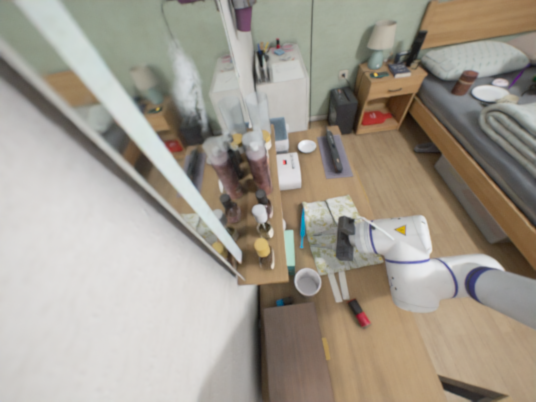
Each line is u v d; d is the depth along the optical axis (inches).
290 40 67.93
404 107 76.05
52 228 4.44
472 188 54.08
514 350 41.39
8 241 3.72
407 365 20.41
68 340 4.50
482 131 51.63
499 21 65.00
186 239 10.11
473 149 53.79
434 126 64.74
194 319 10.01
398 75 64.57
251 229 20.97
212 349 11.62
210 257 12.82
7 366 3.53
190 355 9.29
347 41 68.95
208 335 11.32
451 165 62.22
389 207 63.44
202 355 10.39
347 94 77.29
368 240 21.36
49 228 4.38
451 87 62.79
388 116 82.44
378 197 66.00
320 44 69.29
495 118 48.75
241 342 17.33
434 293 18.59
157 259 7.77
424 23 64.42
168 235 8.65
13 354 3.62
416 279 18.73
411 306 18.85
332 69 76.07
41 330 4.05
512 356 40.93
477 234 55.31
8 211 3.77
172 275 8.61
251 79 50.79
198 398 9.55
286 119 63.47
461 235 55.72
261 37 66.86
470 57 60.54
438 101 63.09
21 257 3.88
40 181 4.32
